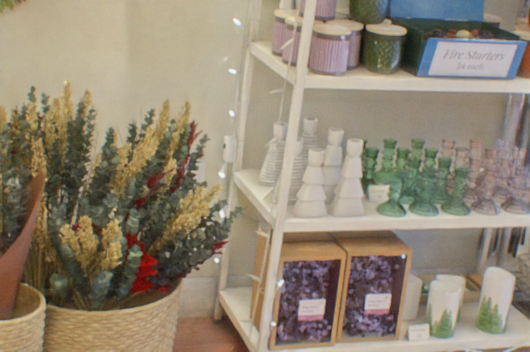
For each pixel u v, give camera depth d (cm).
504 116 287.7
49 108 247.6
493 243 300.2
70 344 219.9
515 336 262.6
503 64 233.2
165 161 245.2
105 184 224.0
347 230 255.4
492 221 246.9
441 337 256.6
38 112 239.5
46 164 222.8
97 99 251.6
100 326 219.1
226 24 255.4
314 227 233.0
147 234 222.8
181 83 256.7
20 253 197.3
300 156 239.1
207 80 258.5
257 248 251.1
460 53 228.3
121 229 211.4
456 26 247.5
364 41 230.7
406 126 279.5
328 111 271.1
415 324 263.5
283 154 250.8
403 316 265.2
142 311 222.0
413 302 264.5
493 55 231.0
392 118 277.4
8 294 200.1
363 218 237.1
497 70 233.8
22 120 233.9
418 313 270.0
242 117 256.1
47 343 221.6
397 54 227.5
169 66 254.4
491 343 259.9
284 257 235.7
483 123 286.4
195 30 253.5
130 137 251.5
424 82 228.4
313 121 255.6
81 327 218.7
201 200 223.4
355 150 232.9
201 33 254.2
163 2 249.0
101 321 218.4
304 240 246.2
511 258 303.8
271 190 228.9
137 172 247.6
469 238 297.1
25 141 234.0
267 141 268.6
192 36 253.8
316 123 256.4
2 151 193.6
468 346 258.1
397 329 253.0
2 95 244.5
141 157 226.7
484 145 288.7
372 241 249.9
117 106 253.7
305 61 218.2
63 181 246.3
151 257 207.3
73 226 212.3
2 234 195.2
